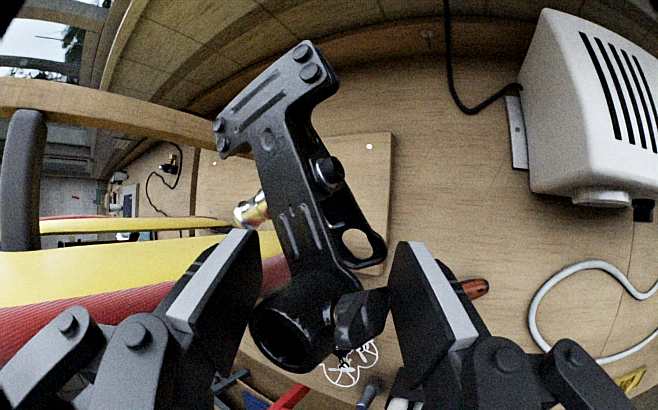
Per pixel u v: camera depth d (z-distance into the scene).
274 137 0.075
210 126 0.232
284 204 0.076
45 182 1.092
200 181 0.502
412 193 0.274
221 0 0.160
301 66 0.068
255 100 0.078
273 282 0.130
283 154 0.074
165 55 0.239
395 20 0.210
